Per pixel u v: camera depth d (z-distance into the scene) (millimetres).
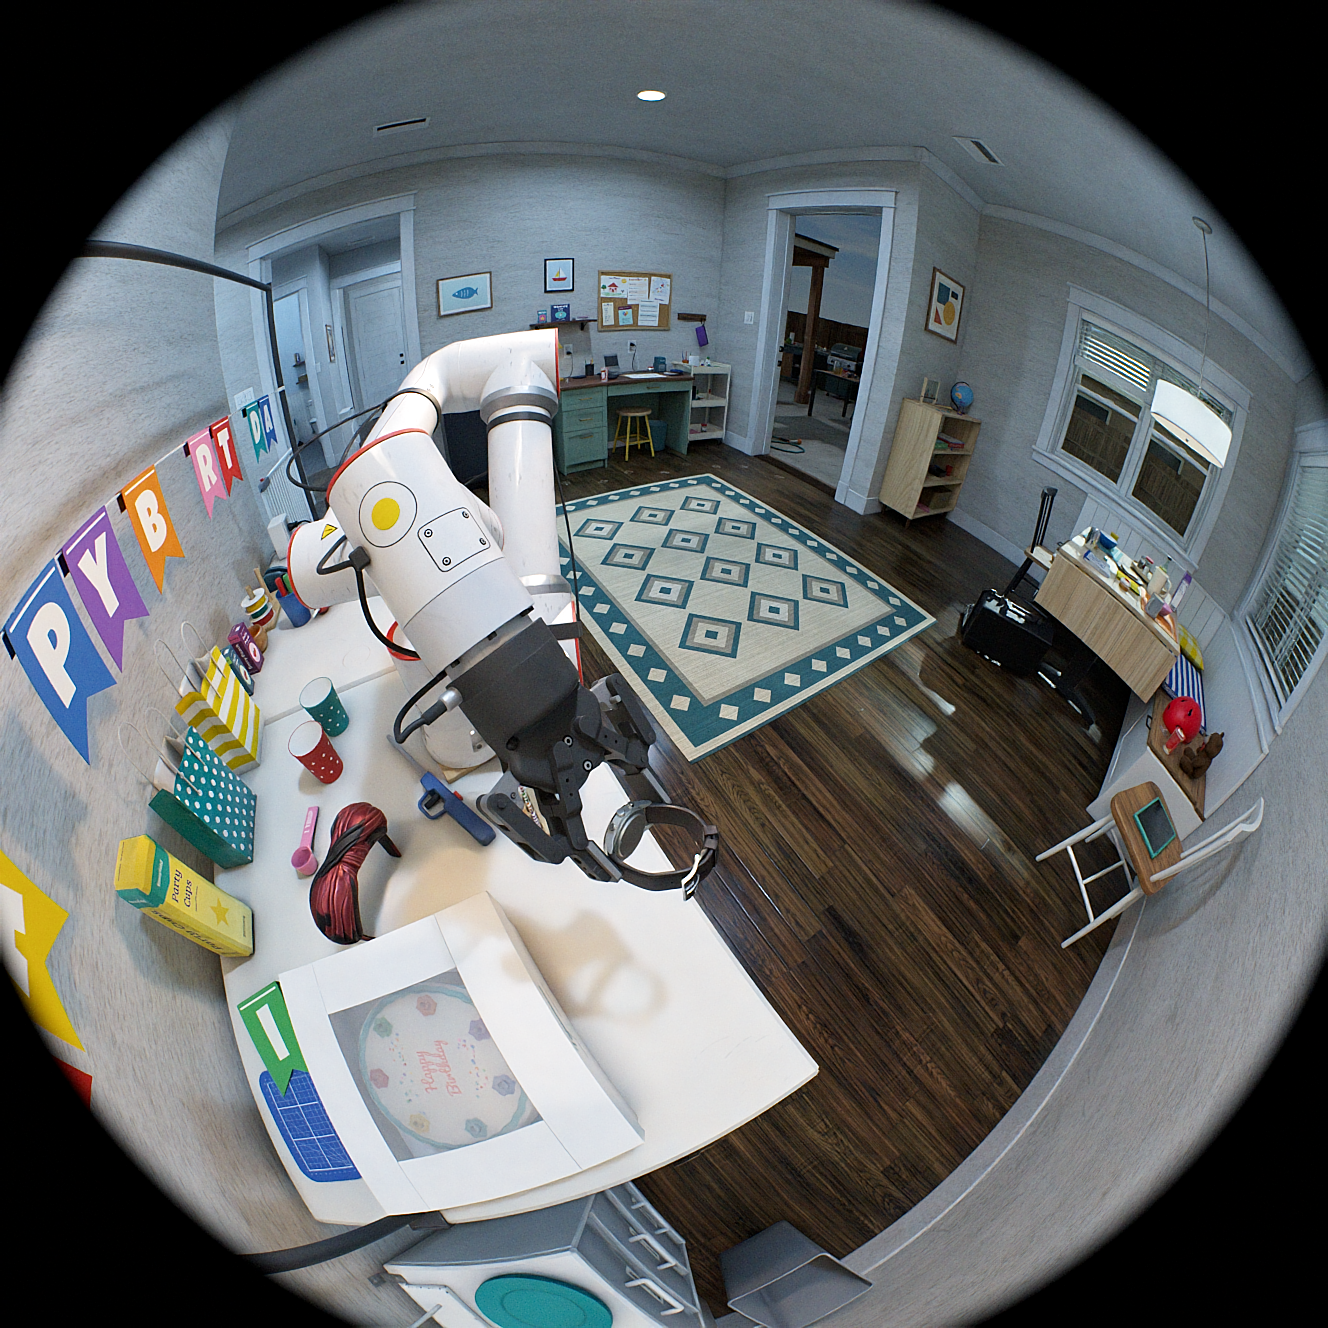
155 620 448
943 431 2954
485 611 229
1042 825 1308
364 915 455
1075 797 1382
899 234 1625
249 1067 229
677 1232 455
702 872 284
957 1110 631
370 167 1046
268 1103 200
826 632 2069
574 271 2573
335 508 206
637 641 1966
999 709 1754
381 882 494
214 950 311
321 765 558
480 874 525
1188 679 1229
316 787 581
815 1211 474
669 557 2473
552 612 547
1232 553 1024
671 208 2413
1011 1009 833
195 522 628
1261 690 567
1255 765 476
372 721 688
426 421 430
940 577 2560
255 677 741
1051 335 1692
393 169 1180
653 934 487
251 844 476
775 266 2600
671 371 3243
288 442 2290
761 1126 710
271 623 854
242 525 927
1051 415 2053
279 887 449
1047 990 840
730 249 2819
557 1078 270
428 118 736
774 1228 433
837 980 1009
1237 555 982
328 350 3270
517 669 239
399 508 205
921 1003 921
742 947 1096
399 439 204
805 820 1388
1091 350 1477
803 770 1528
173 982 210
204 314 449
